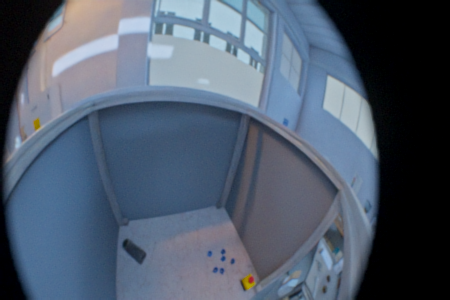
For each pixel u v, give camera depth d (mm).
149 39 779
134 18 479
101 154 451
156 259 627
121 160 546
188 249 707
